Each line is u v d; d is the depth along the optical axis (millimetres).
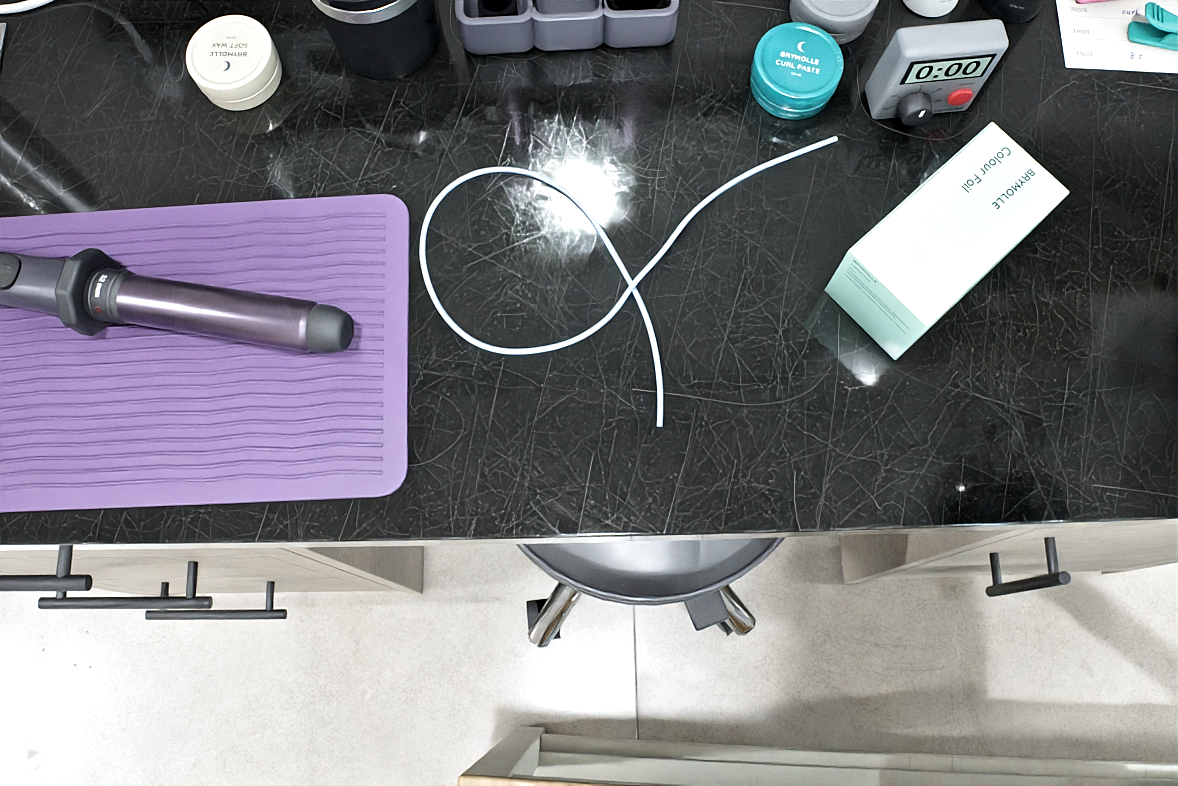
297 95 687
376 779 1309
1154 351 629
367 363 628
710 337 634
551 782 738
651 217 658
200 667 1351
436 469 612
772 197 661
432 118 680
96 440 616
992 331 633
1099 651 1344
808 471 609
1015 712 1323
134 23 706
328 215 657
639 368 629
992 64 619
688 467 611
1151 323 634
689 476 609
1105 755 1306
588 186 664
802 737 1318
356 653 1355
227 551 821
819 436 615
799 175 665
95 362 631
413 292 645
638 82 686
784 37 661
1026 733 1315
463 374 629
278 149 675
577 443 616
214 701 1338
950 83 636
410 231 657
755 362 629
